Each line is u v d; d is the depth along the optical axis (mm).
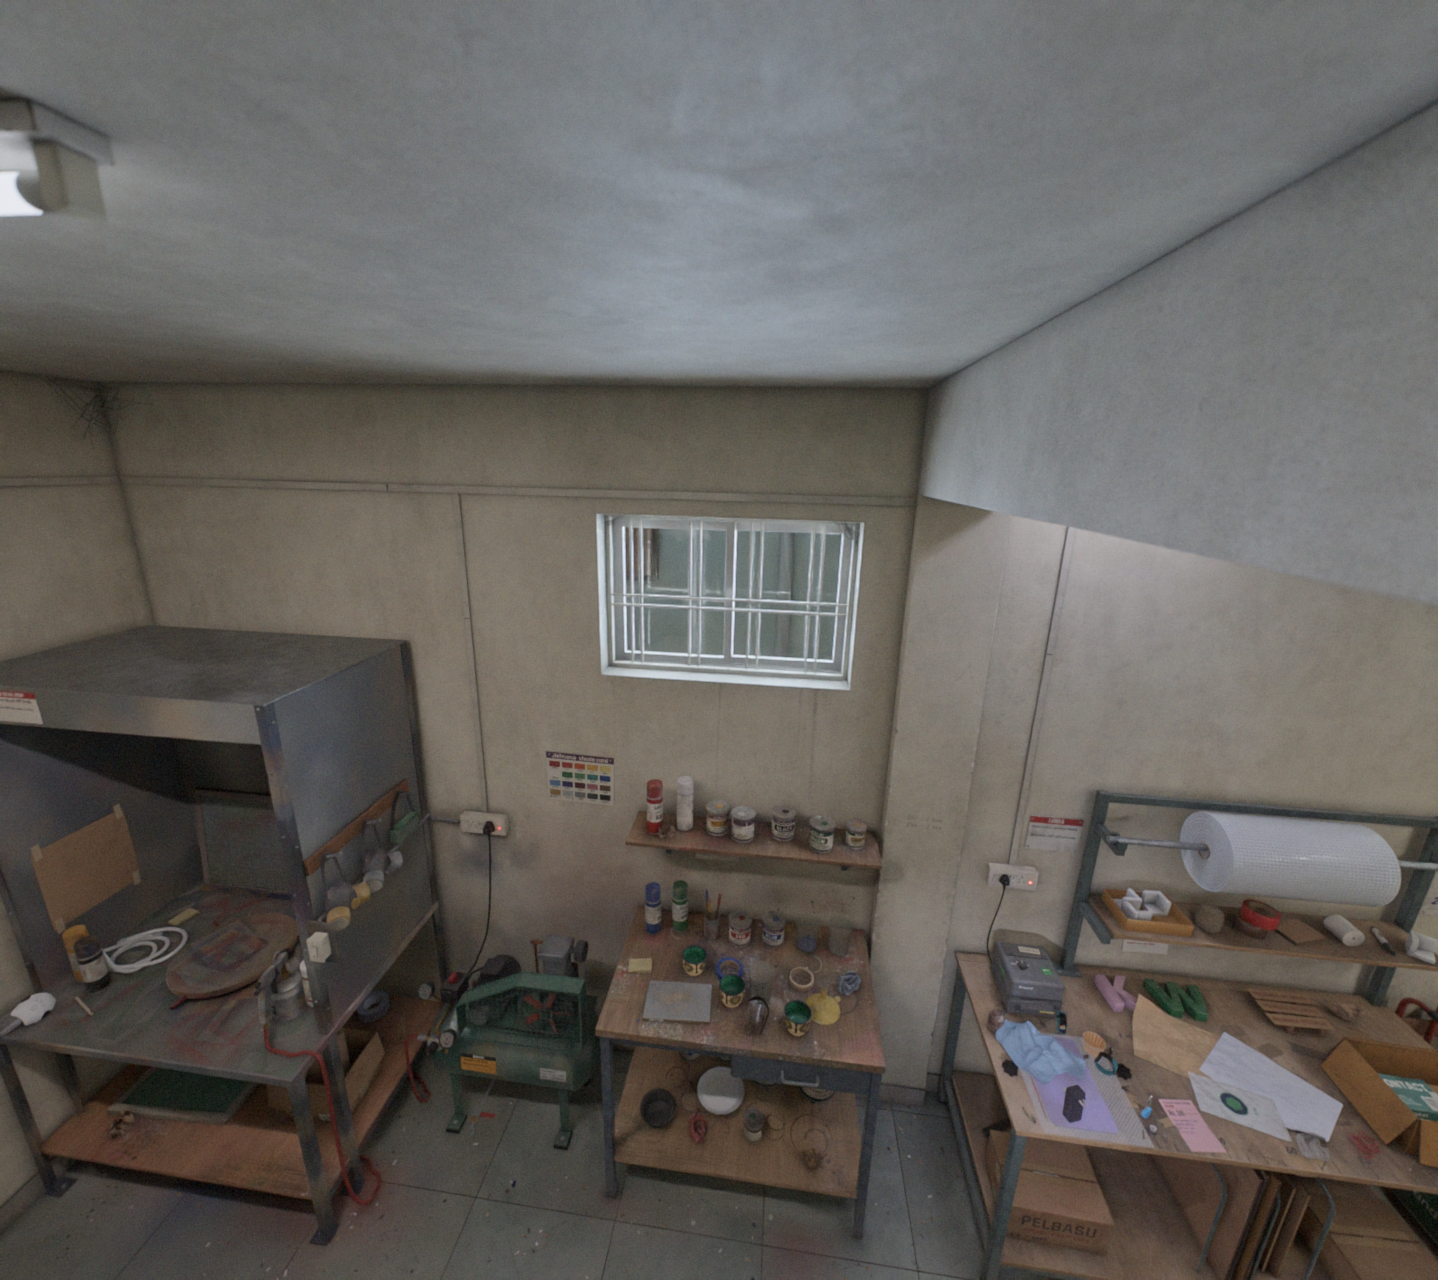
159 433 2383
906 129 482
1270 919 2137
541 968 2867
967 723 2209
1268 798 2227
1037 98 438
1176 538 691
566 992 2285
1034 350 1131
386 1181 2375
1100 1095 1964
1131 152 509
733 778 2475
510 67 417
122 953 2443
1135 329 797
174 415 2355
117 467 2444
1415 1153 1816
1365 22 358
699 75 421
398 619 2470
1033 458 1109
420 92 447
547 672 2451
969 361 1500
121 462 2436
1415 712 2086
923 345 1319
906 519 2123
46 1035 2093
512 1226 2244
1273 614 2058
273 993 2118
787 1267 2146
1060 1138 1846
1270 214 578
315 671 2068
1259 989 2350
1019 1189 2121
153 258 843
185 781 2764
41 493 2200
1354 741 2136
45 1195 2307
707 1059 2665
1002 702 2254
